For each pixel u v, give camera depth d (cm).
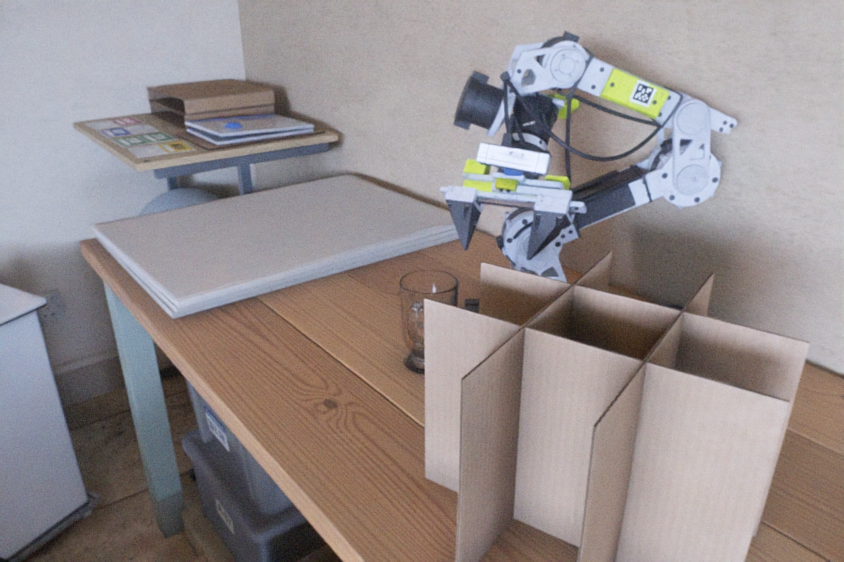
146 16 199.4
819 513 69.3
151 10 199.6
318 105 190.7
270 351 99.8
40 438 159.3
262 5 201.7
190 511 167.2
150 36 201.9
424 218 143.6
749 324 104.4
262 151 167.3
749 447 52.4
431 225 139.6
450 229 140.4
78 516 171.1
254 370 95.0
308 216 144.8
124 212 214.5
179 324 107.5
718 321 61.4
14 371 150.1
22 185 194.1
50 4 183.2
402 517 69.4
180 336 104.0
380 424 83.6
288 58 197.4
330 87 183.2
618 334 67.5
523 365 61.7
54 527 166.8
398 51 155.8
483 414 56.8
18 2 178.5
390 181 171.9
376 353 99.1
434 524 68.5
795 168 92.8
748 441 52.3
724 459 53.9
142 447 159.8
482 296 75.3
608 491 54.0
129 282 122.1
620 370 56.3
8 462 152.7
